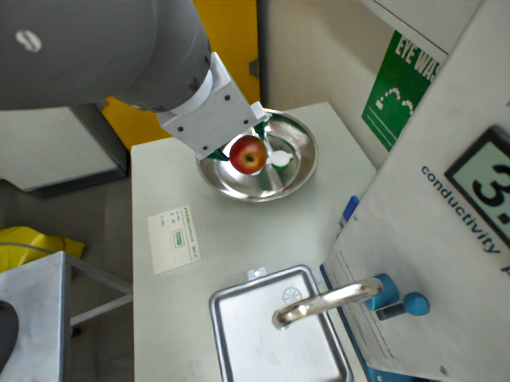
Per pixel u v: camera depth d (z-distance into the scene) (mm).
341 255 385
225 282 521
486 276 158
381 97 603
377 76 597
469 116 143
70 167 1551
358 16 612
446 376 221
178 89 198
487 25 123
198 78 206
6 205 1717
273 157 478
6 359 581
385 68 566
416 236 211
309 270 495
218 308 486
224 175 563
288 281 513
